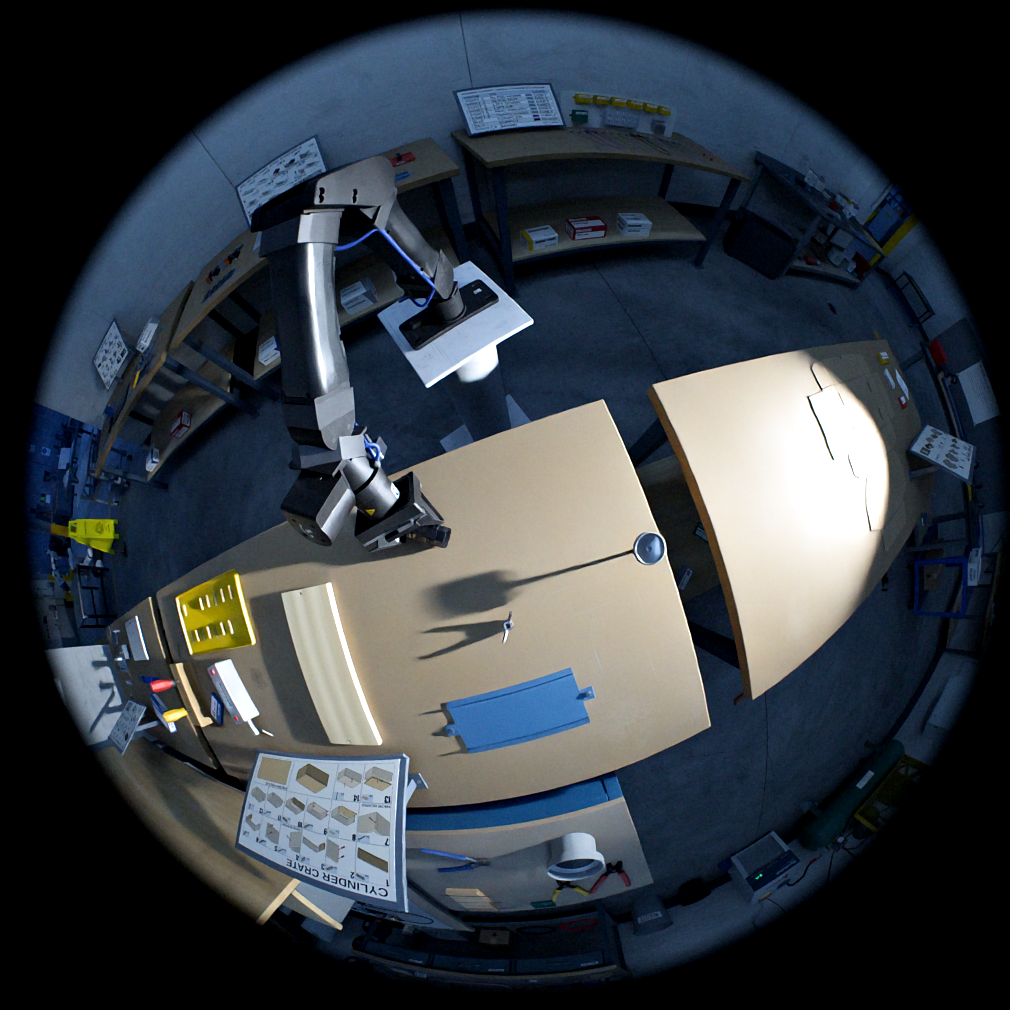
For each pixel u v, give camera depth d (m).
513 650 0.496
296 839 0.226
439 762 0.468
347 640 0.510
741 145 0.729
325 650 0.494
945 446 0.296
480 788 0.456
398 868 0.216
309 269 0.183
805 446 0.514
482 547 0.522
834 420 0.514
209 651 0.510
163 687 0.357
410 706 0.488
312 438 0.284
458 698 0.487
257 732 0.454
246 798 0.283
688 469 0.530
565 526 0.520
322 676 0.487
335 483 0.311
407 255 0.322
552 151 0.707
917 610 0.934
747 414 0.530
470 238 1.660
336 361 0.260
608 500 0.522
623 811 0.413
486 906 0.336
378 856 0.234
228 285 0.708
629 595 0.498
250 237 0.768
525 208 1.396
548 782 0.453
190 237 0.548
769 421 0.526
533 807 0.482
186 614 0.526
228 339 1.458
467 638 0.502
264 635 0.517
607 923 0.705
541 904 0.348
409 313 0.559
